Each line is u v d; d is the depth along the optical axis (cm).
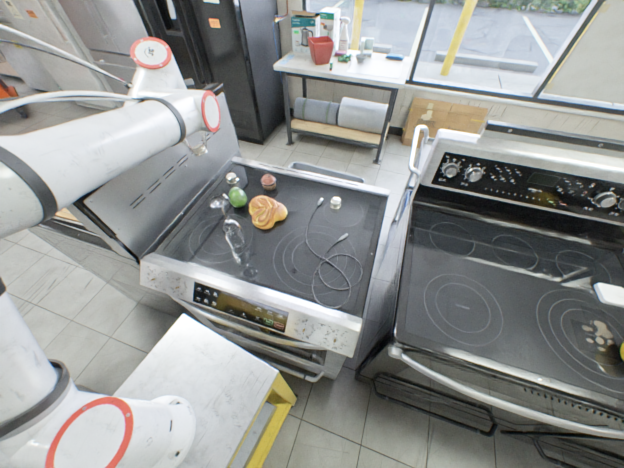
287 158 271.9
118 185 74.5
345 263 84.8
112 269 111.1
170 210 96.4
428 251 88.1
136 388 59.5
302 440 127.9
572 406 69.1
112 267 108.0
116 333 159.1
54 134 27.3
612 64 204.0
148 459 42.8
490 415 106.9
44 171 25.0
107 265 108.1
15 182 23.2
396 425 131.9
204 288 78.8
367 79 205.7
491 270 83.7
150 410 44.6
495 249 88.9
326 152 279.2
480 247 89.3
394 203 231.6
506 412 104.1
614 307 76.2
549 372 65.3
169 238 90.4
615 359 67.3
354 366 148.8
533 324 72.8
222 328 124.5
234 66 220.7
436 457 124.3
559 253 88.1
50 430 38.1
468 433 130.2
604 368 66.0
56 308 168.6
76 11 227.9
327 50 212.8
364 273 82.4
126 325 162.2
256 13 211.0
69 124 29.6
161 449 45.6
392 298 86.4
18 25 266.2
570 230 90.7
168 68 53.8
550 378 64.3
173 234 91.5
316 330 72.6
